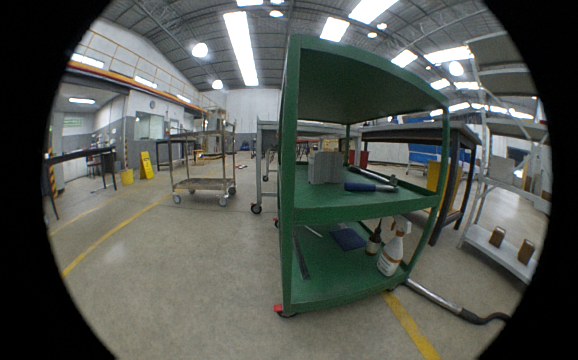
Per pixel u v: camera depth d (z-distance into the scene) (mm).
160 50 4408
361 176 672
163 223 820
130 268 313
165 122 4412
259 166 1126
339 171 524
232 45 6707
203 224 944
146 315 161
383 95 352
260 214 1219
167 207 1087
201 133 1131
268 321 347
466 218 873
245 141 14193
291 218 244
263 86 12972
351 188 422
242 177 2565
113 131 2090
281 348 241
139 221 725
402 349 148
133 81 1960
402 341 181
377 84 291
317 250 592
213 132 1151
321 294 363
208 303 364
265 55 8356
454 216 684
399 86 265
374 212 270
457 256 470
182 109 5530
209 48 6349
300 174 655
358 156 1222
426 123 711
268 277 573
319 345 253
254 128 14035
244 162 4759
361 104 484
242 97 13097
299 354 220
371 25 4473
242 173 2922
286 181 229
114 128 2083
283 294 292
